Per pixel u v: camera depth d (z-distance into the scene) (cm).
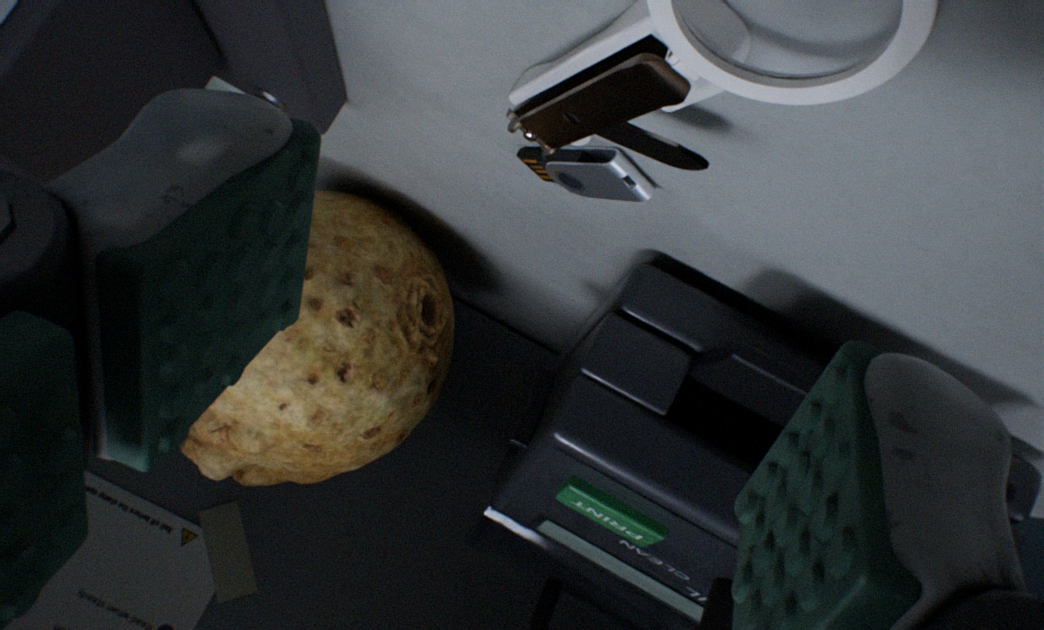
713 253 22.1
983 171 13.5
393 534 44.6
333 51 22.3
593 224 24.7
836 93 11.9
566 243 27.7
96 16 16.8
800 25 12.5
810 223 17.9
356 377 30.1
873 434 6.3
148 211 6.0
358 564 44.2
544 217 26.4
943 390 6.7
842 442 6.3
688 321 23.3
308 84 21.8
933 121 13.0
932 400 6.5
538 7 15.5
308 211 7.8
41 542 5.9
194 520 43.8
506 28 16.8
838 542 5.7
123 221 5.9
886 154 14.3
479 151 23.9
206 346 7.0
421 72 20.9
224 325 7.3
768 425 24.1
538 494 27.7
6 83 15.5
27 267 5.3
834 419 6.8
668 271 25.1
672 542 24.9
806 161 15.8
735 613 7.4
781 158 16.1
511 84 19.0
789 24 12.6
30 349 5.0
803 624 5.9
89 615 42.5
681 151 15.3
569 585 45.1
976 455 6.3
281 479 35.2
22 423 5.1
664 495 22.4
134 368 6.3
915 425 6.3
